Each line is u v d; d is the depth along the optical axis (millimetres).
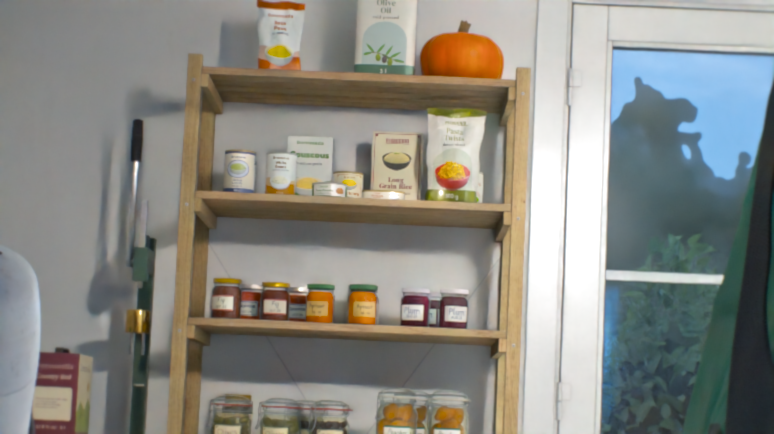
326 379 4958
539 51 5034
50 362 4554
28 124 5037
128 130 5034
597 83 5040
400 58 4723
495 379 4955
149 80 5049
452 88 4692
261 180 5017
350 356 4964
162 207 5011
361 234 5000
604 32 5055
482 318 4973
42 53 5058
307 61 5052
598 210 5003
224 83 4763
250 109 5038
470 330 4569
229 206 4750
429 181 4726
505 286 4942
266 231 5002
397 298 4980
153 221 5007
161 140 5031
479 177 4874
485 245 4994
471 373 4958
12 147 5031
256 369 4962
